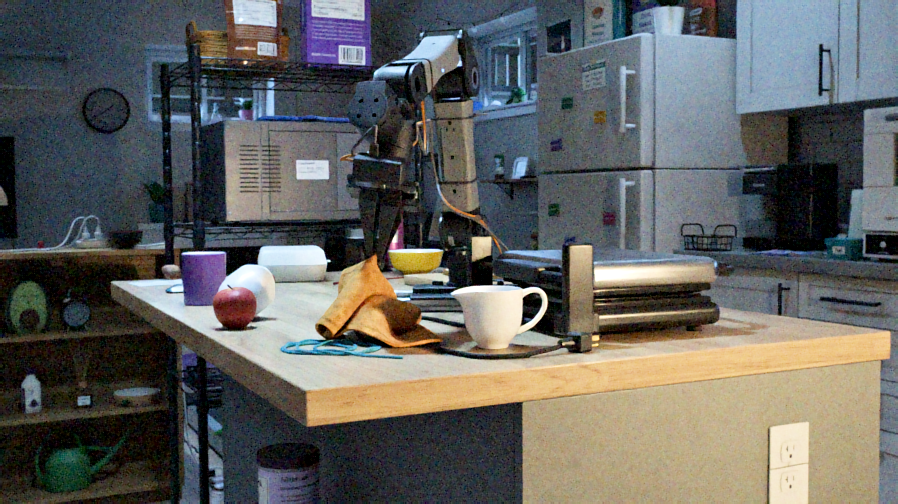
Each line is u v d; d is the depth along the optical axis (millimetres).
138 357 3682
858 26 3104
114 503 3504
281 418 2016
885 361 2756
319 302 1853
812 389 1343
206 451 2532
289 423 1967
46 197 6435
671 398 1234
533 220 5533
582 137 3765
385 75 1431
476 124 6107
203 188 2773
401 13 7083
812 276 2974
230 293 1472
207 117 7135
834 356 1359
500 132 5839
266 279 1589
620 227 3465
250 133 2571
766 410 1307
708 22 3771
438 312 1679
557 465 1161
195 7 6808
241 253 6758
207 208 2736
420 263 2435
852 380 1377
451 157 1698
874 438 1402
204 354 1446
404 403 1068
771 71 3443
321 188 2666
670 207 3509
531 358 1200
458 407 1099
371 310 1327
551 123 3959
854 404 1381
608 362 1188
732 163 3629
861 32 3096
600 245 3681
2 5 6267
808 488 1348
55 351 3551
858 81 3102
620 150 3551
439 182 1709
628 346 1288
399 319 1364
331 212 2680
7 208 6212
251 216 2582
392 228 1413
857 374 1381
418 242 2778
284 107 7123
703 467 1262
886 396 2757
